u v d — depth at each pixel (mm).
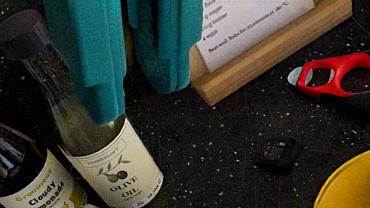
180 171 457
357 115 434
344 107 434
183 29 163
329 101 445
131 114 540
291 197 398
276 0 524
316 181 400
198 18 164
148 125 518
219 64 524
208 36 509
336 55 497
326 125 438
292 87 486
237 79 500
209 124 488
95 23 138
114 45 150
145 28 176
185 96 531
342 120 436
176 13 157
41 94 581
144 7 171
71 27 137
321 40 521
